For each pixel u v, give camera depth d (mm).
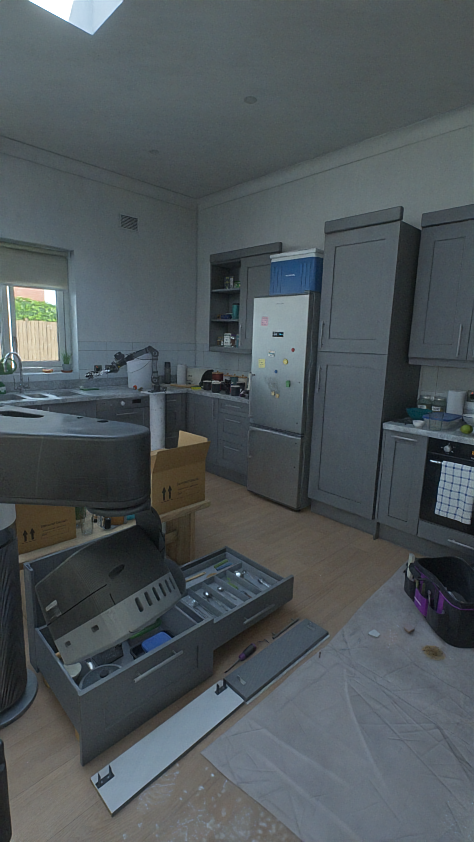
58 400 3645
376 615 2273
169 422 4550
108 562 277
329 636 2100
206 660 1794
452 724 1630
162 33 2258
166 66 2532
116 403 4060
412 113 2967
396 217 2755
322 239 3867
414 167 3216
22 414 339
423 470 2820
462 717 1649
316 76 2585
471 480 2535
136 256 4609
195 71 2572
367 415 3085
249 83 2676
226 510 3608
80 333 4306
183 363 5271
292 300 3332
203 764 1453
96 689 1422
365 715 1655
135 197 4496
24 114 3139
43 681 1780
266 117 3079
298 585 2534
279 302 3430
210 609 2045
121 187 4363
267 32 2227
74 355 4389
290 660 1905
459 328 2804
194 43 2327
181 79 2656
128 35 2280
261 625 2169
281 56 2412
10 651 1584
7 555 1528
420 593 2211
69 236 4084
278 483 3651
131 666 1512
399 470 2950
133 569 277
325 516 3525
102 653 1769
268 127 3223
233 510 3613
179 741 1517
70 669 1735
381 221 2832
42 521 1984
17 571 1597
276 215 4222
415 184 3224
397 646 2046
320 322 3287
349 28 2181
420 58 2394
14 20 2196
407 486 2920
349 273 3070
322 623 2199
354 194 3593
